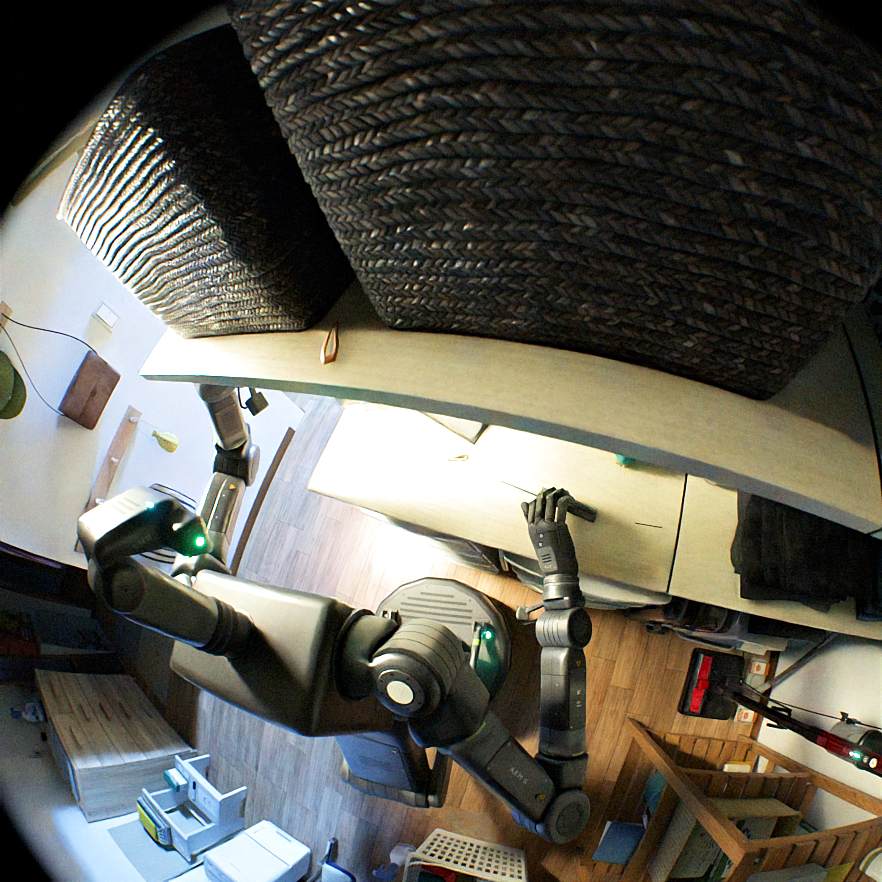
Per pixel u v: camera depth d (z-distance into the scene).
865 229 0.055
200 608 0.256
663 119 0.057
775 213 0.072
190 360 0.245
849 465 0.157
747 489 0.174
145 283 0.156
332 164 0.090
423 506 0.673
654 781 0.927
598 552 0.619
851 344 0.188
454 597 1.138
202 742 1.197
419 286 0.167
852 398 0.171
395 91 0.057
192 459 1.112
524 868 0.883
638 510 0.637
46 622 0.909
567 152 0.079
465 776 1.151
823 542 0.473
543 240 0.123
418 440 0.720
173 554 1.037
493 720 0.376
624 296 0.141
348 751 0.645
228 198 0.102
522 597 1.366
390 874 0.817
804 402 0.172
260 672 0.300
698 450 0.167
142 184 0.059
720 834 0.377
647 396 0.179
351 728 0.350
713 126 0.053
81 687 0.774
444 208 0.113
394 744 0.610
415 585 1.161
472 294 0.165
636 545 0.617
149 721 1.067
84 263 0.302
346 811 1.101
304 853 0.951
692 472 0.179
